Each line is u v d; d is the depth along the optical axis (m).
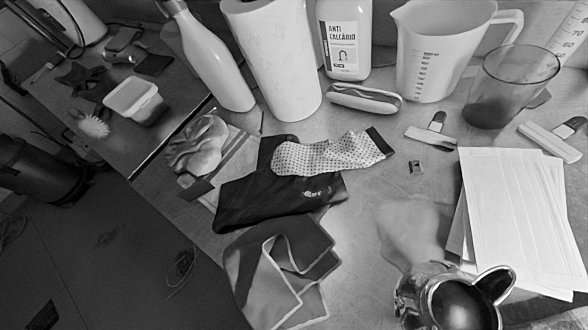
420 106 0.413
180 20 0.375
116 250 1.534
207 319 1.163
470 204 0.290
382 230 0.323
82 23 1.057
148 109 0.687
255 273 0.311
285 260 0.318
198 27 0.389
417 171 0.345
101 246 1.585
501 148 0.317
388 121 0.414
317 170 0.390
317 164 0.397
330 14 0.384
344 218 0.345
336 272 0.311
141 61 0.860
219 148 0.465
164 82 0.746
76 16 1.033
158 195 0.469
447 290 0.252
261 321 0.300
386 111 0.405
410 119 0.404
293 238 0.340
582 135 0.318
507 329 0.229
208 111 0.571
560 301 0.241
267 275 0.312
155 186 0.485
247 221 0.363
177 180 0.474
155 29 0.977
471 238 0.275
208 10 0.770
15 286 1.603
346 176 0.380
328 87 0.461
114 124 0.694
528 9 0.347
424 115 0.401
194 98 0.653
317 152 0.417
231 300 1.179
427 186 0.337
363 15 0.369
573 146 0.314
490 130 0.356
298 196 0.359
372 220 0.333
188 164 0.438
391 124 0.409
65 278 1.525
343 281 0.303
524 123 0.337
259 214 0.357
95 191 1.900
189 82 0.705
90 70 0.938
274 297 0.306
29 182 1.595
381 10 0.465
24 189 1.607
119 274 1.433
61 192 1.759
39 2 0.954
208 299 1.212
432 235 0.302
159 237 1.497
